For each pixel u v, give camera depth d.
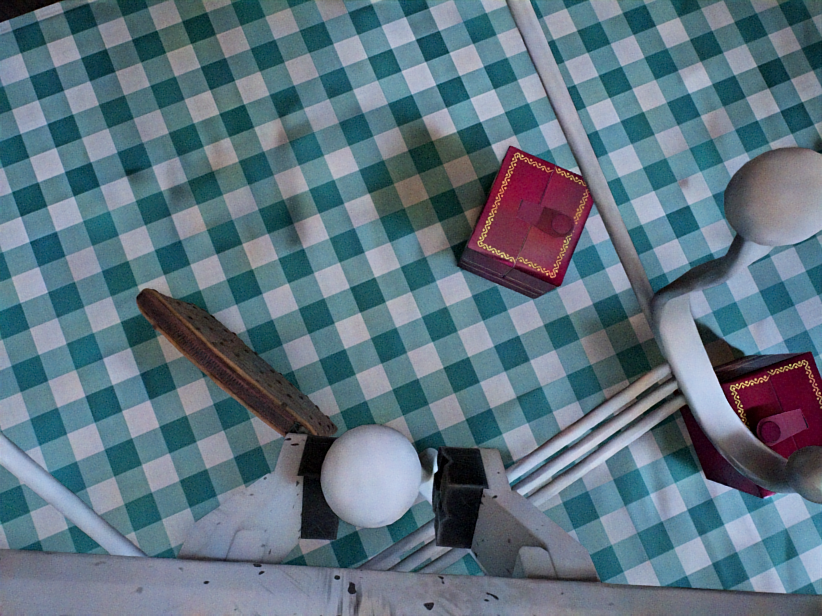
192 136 0.350
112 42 0.355
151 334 0.335
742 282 0.350
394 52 0.361
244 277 0.341
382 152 0.353
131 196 0.344
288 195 0.347
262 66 0.357
